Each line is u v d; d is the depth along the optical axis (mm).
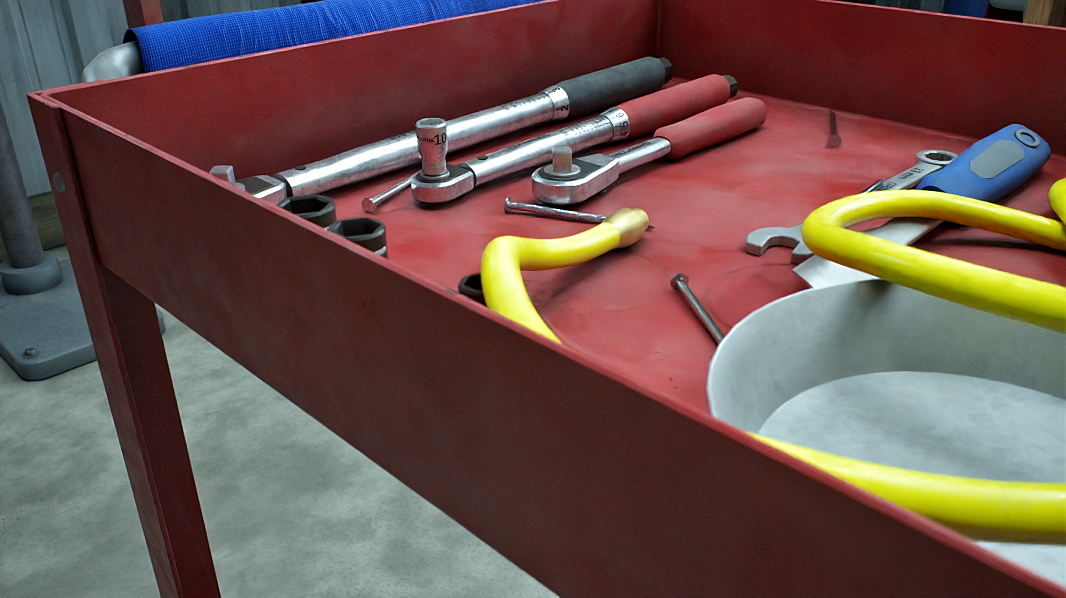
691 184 489
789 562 169
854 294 288
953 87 547
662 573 197
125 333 466
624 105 551
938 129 562
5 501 1492
